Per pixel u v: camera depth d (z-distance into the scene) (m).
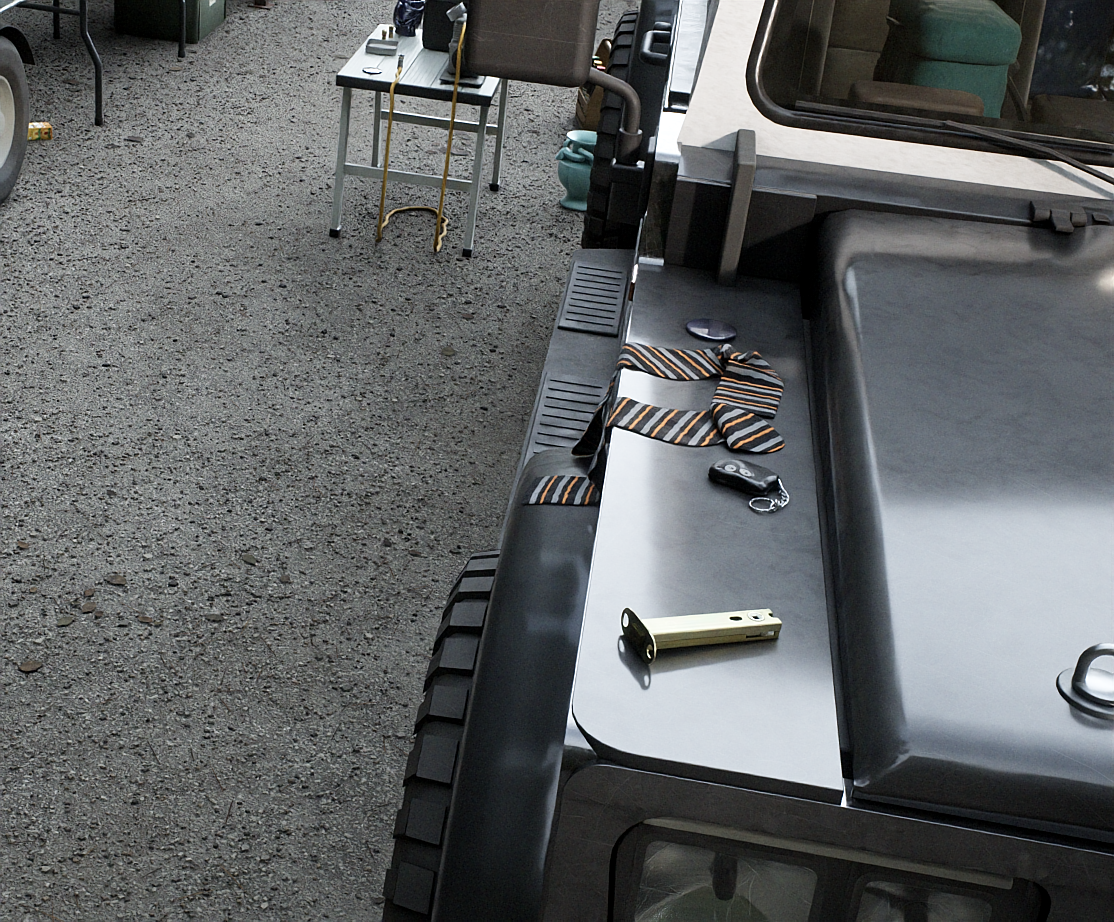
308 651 3.202
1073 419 1.636
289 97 6.426
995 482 1.526
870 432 1.595
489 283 4.956
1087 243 1.993
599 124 4.293
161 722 2.968
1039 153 2.105
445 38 5.282
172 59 6.717
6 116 5.108
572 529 1.741
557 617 1.645
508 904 1.517
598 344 3.526
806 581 1.470
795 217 2.082
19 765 2.831
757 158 2.129
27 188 5.254
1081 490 1.523
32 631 3.174
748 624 1.366
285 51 7.000
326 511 3.678
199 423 3.986
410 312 4.703
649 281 2.073
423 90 4.933
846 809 1.219
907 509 1.478
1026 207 2.081
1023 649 1.313
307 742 2.957
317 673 3.142
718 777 1.226
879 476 1.524
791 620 1.411
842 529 1.488
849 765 1.286
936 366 1.715
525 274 5.049
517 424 4.149
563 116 6.569
